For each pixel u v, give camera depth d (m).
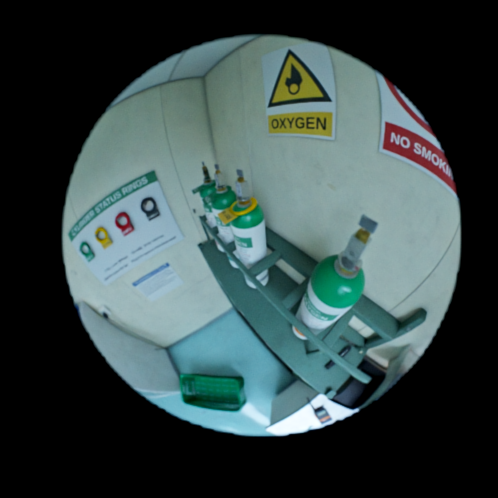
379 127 0.141
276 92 0.239
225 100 0.383
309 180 0.324
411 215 0.164
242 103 0.339
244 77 0.264
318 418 0.209
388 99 0.089
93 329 0.280
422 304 0.165
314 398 0.342
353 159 0.215
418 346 0.149
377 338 0.296
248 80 0.264
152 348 0.858
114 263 0.507
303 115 0.235
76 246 0.284
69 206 0.196
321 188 0.308
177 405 0.541
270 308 0.523
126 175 0.418
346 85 0.130
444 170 0.066
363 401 0.190
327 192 0.300
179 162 0.564
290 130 0.282
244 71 0.246
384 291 0.265
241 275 0.654
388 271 0.243
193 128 0.516
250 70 0.233
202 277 1.020
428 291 0.150
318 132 0.235
